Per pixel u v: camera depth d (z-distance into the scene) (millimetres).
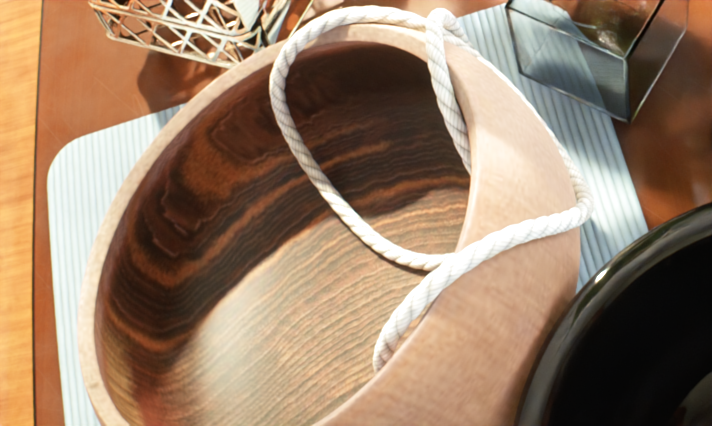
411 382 417
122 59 704
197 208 605
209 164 604
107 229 545
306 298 591
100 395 476
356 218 599
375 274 583
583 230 614
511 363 445
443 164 595
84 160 666
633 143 641
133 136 671
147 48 662
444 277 420
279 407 548
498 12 687
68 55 711
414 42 524
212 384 563
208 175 606
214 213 614
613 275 461
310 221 616
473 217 443
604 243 609
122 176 658
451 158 593
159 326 573
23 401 598
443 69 496
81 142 673
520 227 443
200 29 624
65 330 613
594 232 613
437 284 420
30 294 630
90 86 697
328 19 549
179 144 579
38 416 593
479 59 574
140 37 711
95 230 642
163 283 584
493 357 436
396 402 415
